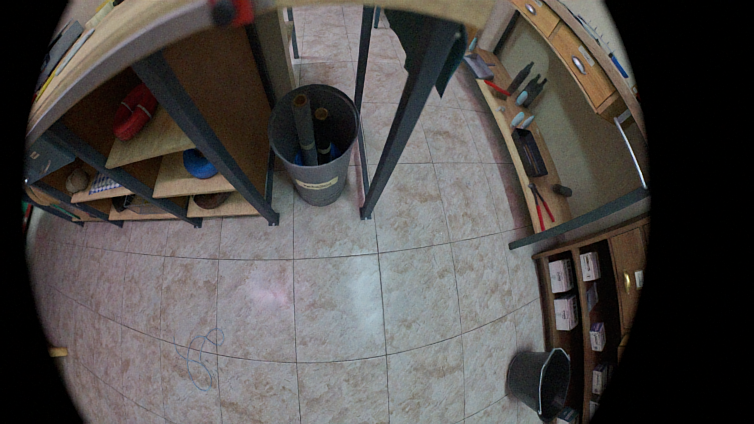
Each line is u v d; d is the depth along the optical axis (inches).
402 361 28.64
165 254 33.87
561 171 33.58
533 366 20.22
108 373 21.67
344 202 38.64
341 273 34.10
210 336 29.12
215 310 30.90
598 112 12.67
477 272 33.66
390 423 24.55
